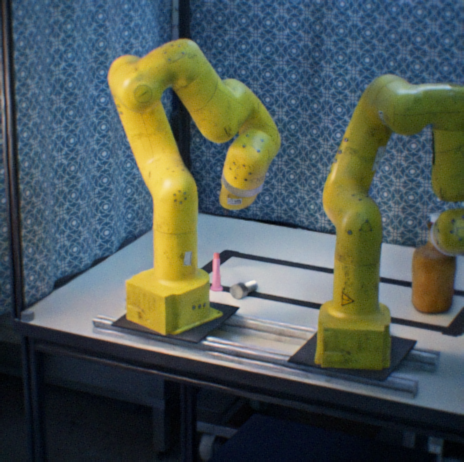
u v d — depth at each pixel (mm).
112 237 2937
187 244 2471
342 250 2316
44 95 2625
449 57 2850
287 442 2975
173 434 4060
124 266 2883
